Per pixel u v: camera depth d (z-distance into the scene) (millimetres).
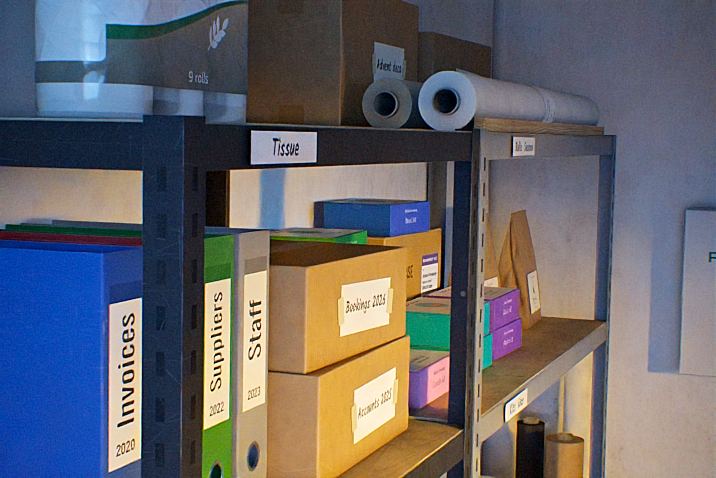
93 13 1148
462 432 1853
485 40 3569
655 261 3533
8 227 1456
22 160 1079
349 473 1608
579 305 3618
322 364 1561
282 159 1198
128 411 1178
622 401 3593
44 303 1151
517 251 2861
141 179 1844
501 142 1987
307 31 2052
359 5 2105
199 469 1073
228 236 1355
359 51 2115
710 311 3340
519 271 2861
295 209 2372
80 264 1135
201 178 1052
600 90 3555
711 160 3461
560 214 3619
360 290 1661
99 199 1741
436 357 2120
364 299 1675
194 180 1040
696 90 3462
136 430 1193
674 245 3511
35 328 1156
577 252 3609
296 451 1526
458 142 1763
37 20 1175
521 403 2179
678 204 3500
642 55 3507
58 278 1144
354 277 1642
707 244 3331
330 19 2037
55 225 1467
